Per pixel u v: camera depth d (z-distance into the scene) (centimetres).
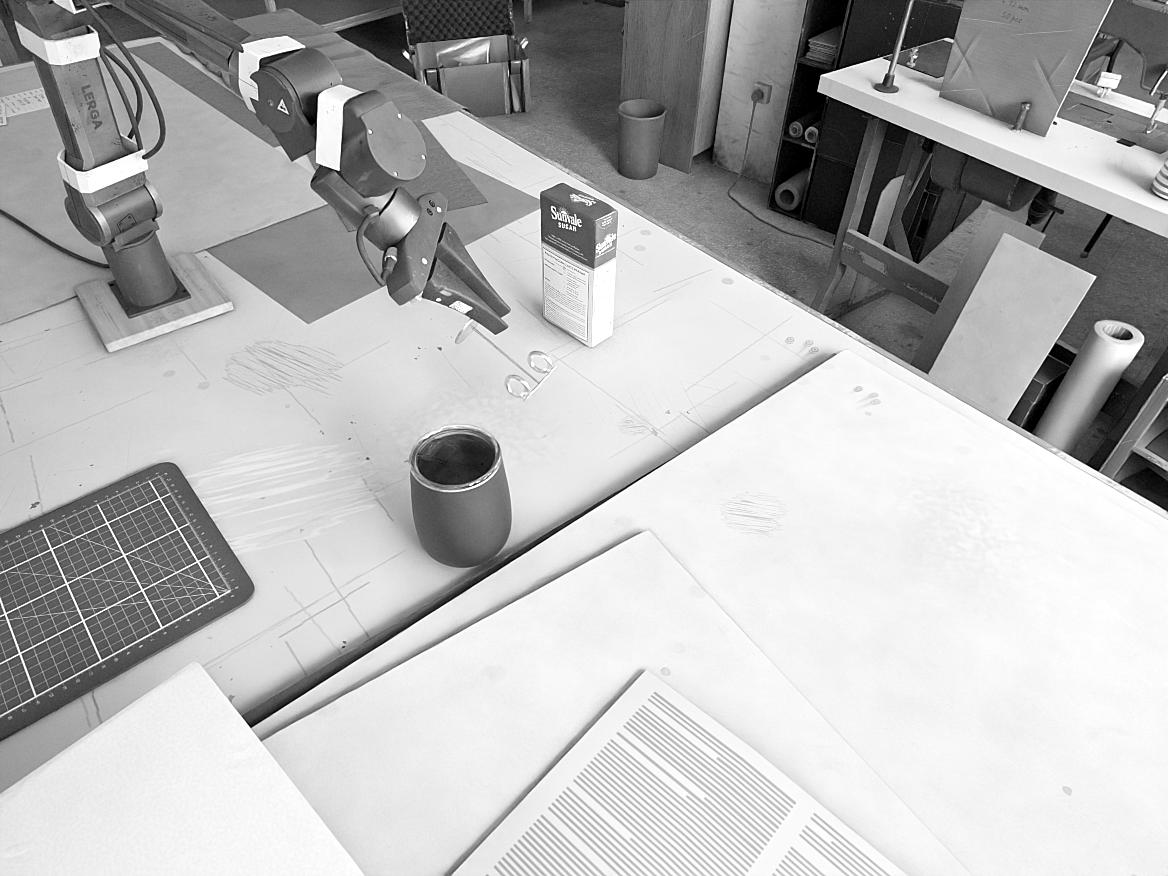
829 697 63.5
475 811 56.5
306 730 60.5
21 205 121.4
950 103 192.4
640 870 53.0
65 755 54.7
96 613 69.3
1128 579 72.2
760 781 57.3
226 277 108.3
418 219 74.1
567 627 67.4
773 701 63.0
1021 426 192.7
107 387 91.5
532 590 70.5
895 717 62.3
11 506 78.4
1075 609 69.8
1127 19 172.4
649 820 55.4
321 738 60.1
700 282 108.9
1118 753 60.5
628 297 106.1
